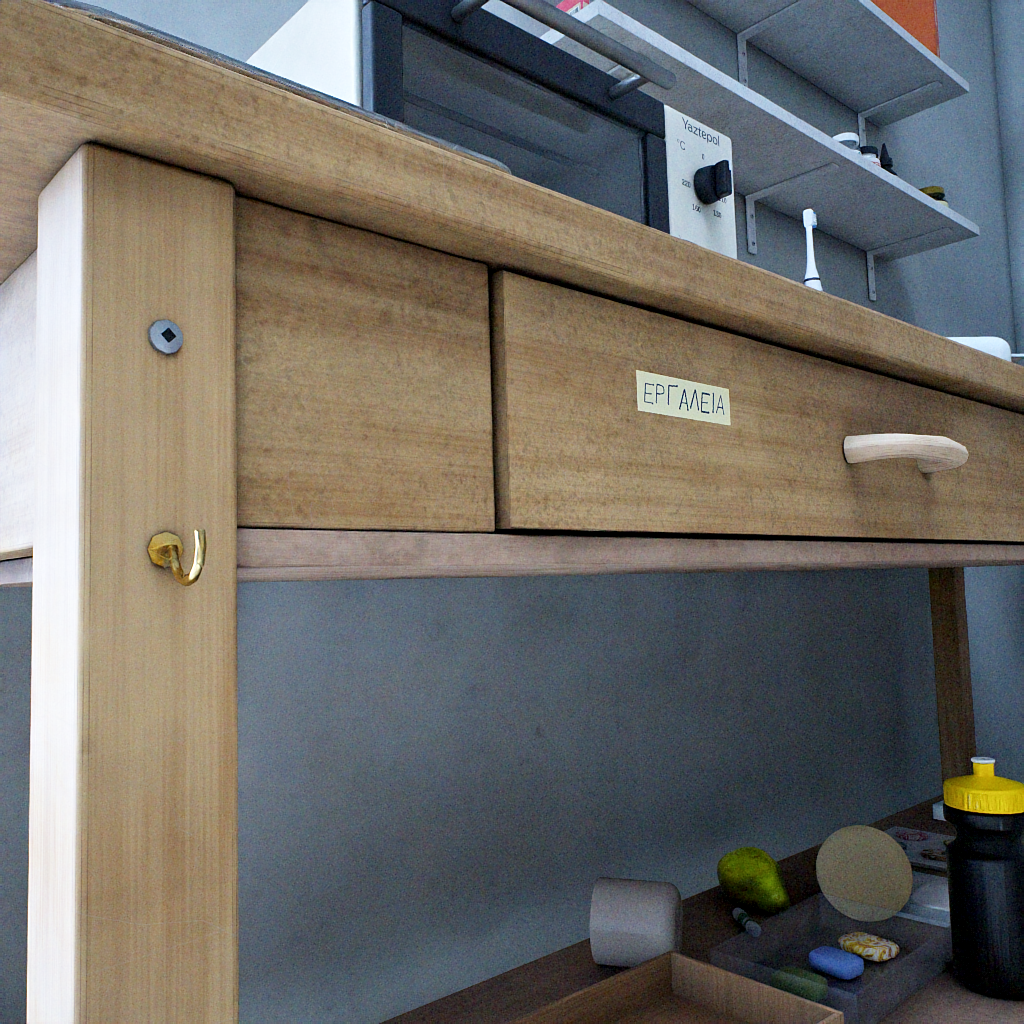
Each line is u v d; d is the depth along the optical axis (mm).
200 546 234
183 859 250
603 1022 768
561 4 1069
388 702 932
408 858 933
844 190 1444
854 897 1006
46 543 260
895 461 563
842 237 1646
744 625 1361
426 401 328
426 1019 801
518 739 1046
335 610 900
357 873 893
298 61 599
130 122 245
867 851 1014
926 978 854
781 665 1419
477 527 340
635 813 1168
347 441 305
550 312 369
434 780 963
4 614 705
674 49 1065
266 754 839
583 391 379
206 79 260
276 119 274
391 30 549
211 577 262
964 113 2110
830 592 1535
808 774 1445
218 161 265
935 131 1989
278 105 275
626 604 1188
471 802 993
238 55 877
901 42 1513
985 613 1960
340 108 315
